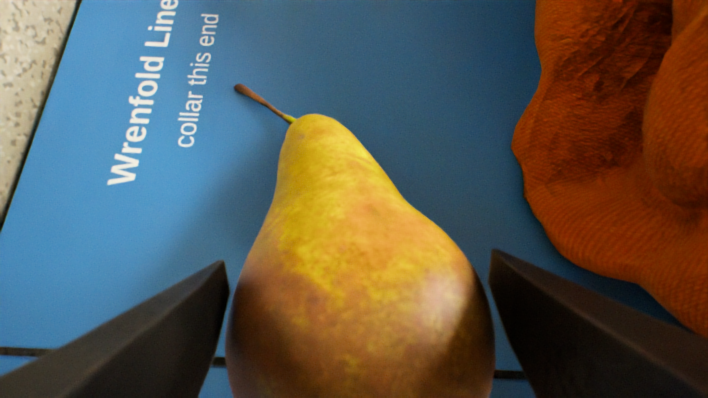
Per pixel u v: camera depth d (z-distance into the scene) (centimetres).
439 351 7.6
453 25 18.1
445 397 7.6
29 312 13.7
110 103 16.4
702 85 9.7
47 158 15.6
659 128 10.6
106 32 17.7
